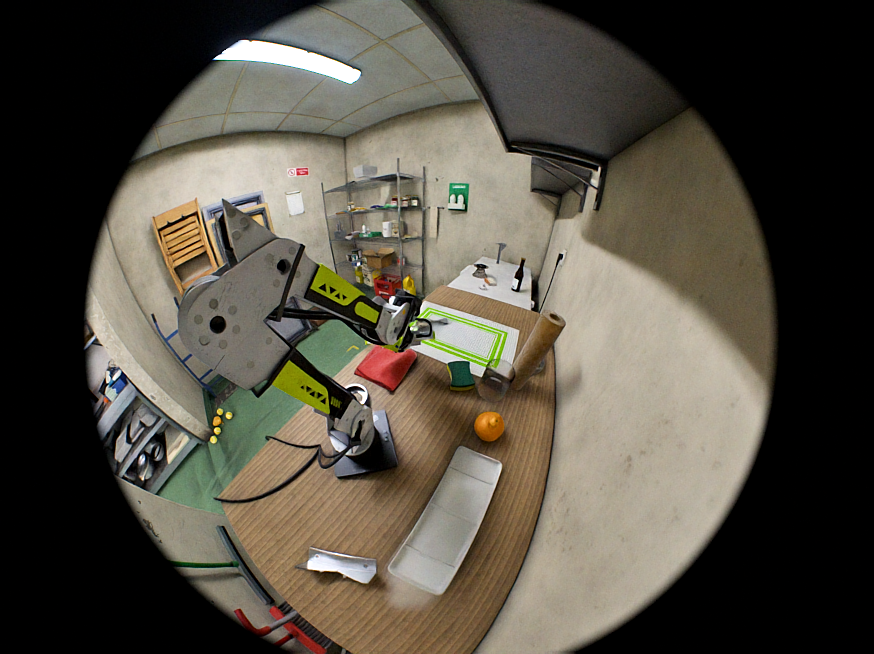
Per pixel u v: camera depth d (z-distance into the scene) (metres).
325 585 0.096
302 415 0.386
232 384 1.244
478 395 0.470
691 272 0.074
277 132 0.797
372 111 0.985
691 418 0.052
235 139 0.492
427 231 1.934
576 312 0.498
